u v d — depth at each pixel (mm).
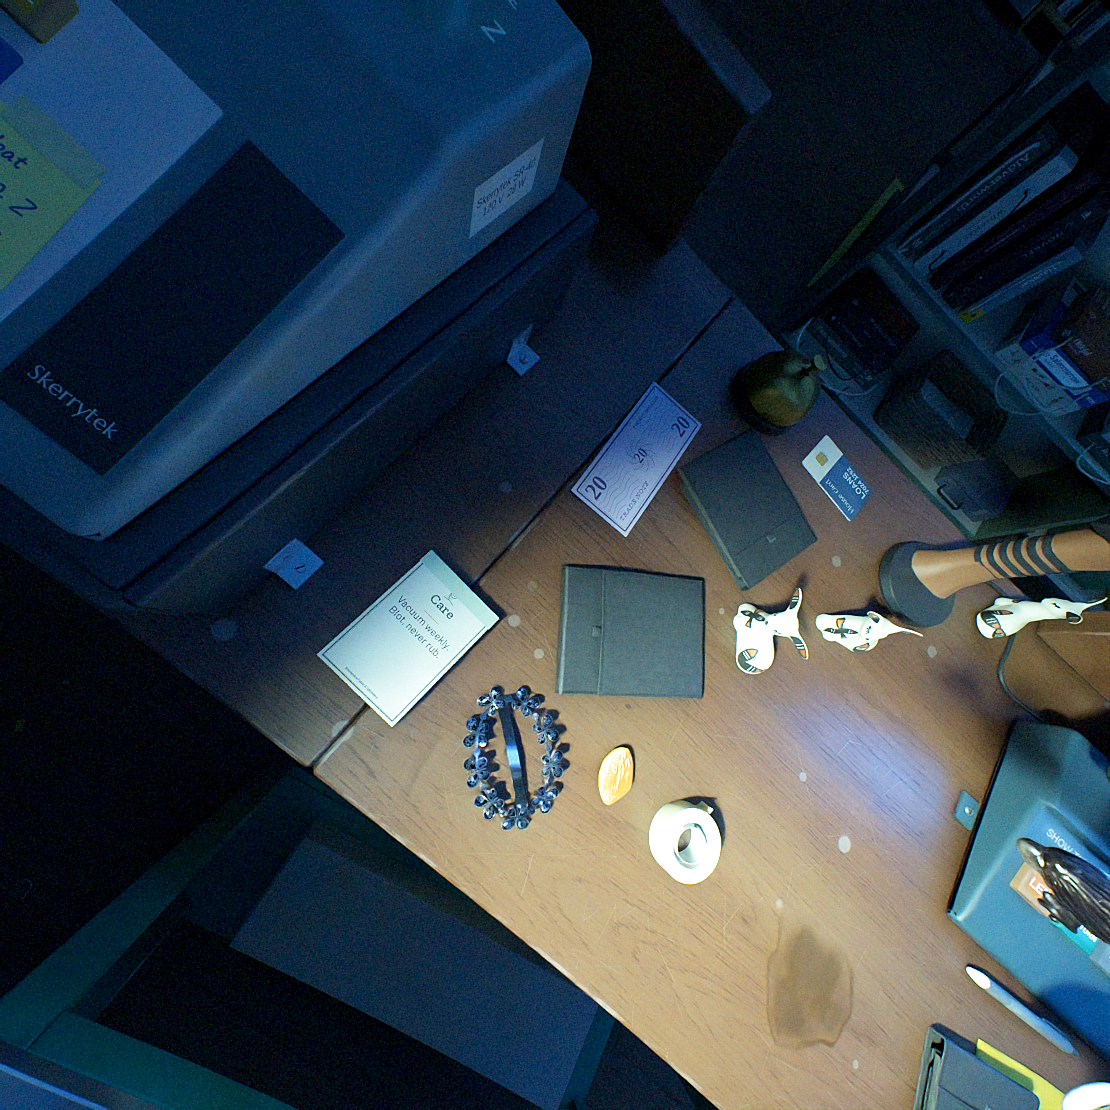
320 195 200
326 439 246
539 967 940
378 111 202
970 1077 394
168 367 194
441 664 329
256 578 299
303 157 199
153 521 218
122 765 1000
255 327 198
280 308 199
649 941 351
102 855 971
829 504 476
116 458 193
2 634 983
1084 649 507
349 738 315
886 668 462
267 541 270
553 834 343
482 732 341
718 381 459
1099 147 1077
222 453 226
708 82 350
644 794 369
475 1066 883
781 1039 369
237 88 195
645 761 373
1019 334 1310
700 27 343
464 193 230
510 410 389
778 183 1899
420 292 263
